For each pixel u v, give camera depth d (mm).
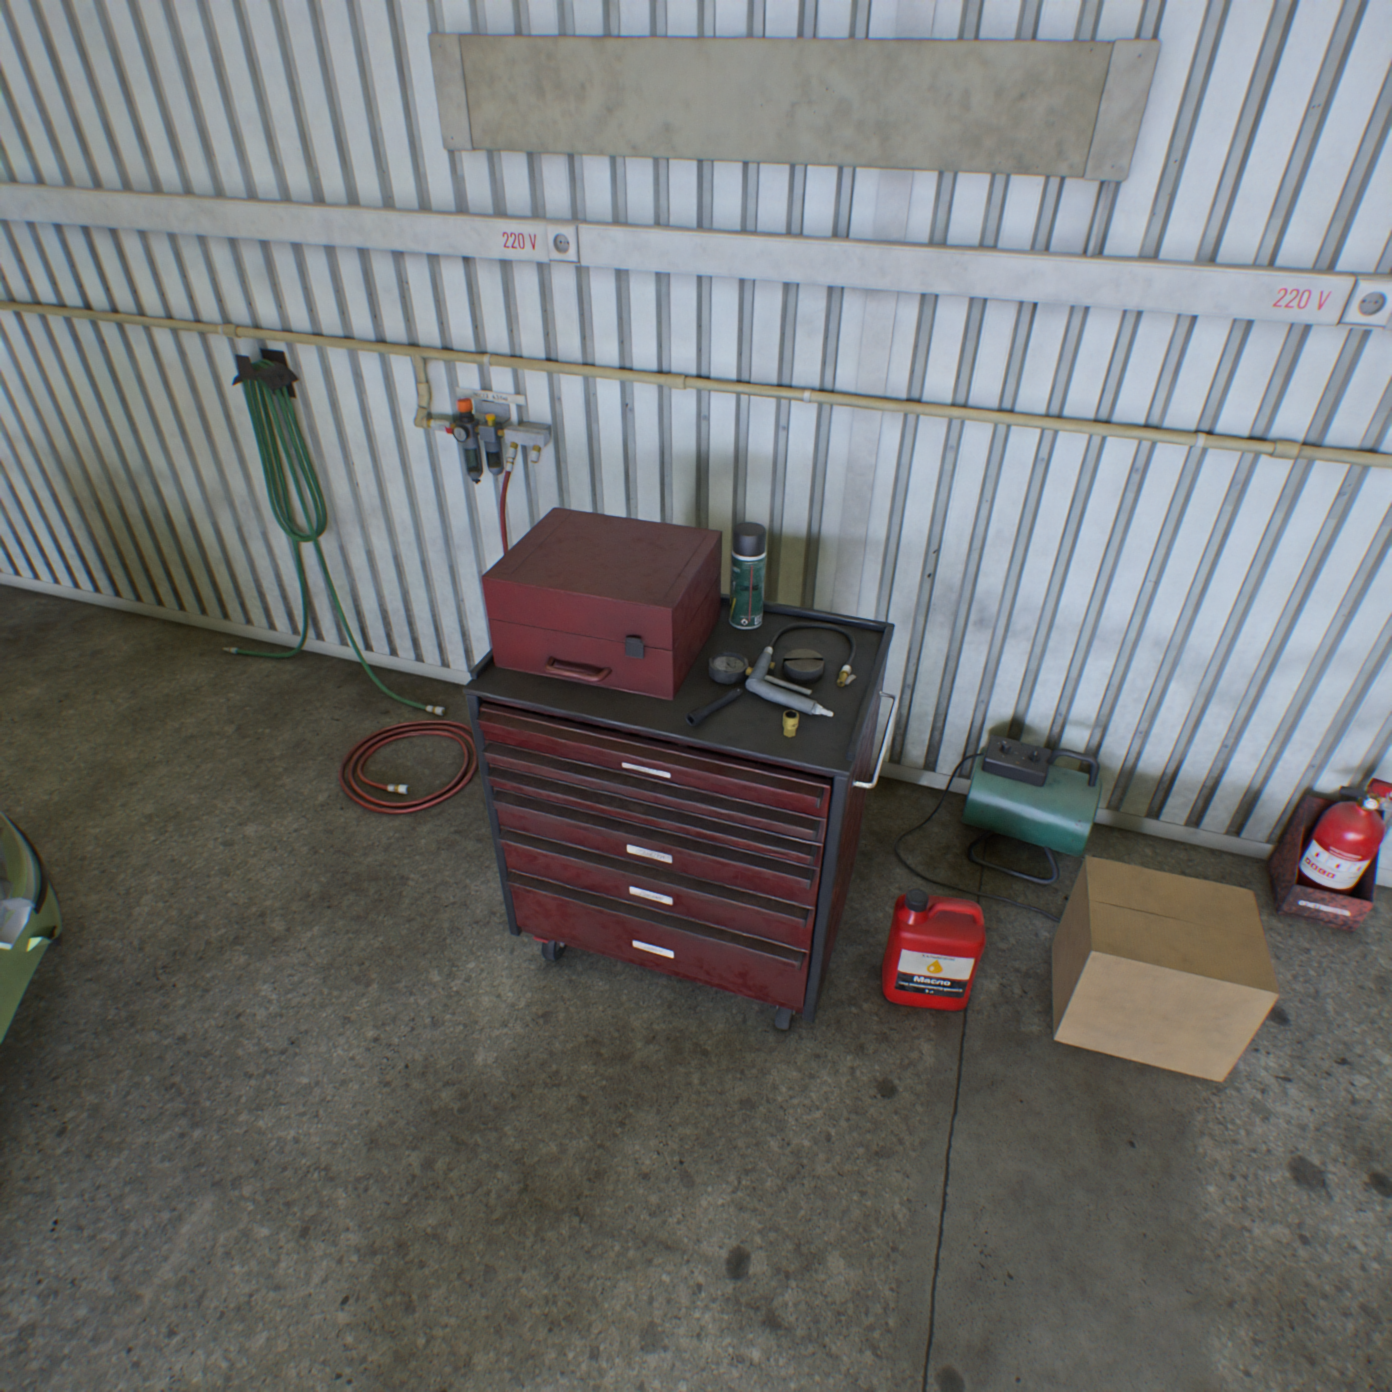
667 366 2170
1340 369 1736
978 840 2342
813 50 1640
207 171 2251
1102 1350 1499
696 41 1691
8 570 3478
